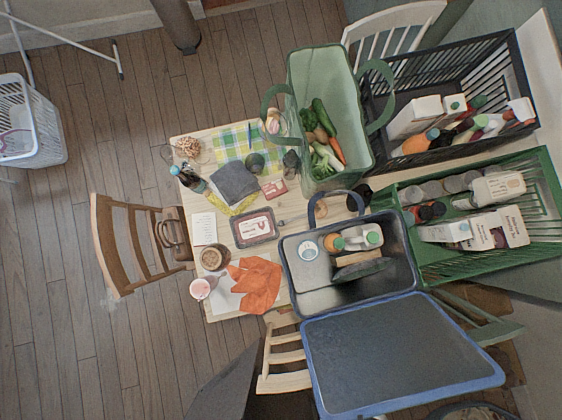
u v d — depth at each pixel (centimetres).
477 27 97.2
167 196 175.2
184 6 156.0
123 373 165.7
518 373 152.9
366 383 49.4
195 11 179.7
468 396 164.8
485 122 74.3
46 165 173.8
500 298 146.4
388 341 56.4
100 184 175.8
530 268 98.1
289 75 68.1
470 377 46.7
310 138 89.5
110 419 163.5
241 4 186.4
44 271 170.9
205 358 166.4
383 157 77.8
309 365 55.6
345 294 81.0
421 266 95.5
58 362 166.3
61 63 182.8
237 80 182.2
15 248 172.2
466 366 48.5
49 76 182.0
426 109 80.7
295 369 165.9
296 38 184.8
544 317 131.8
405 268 75.0
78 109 180.1
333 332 61.8
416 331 57.1
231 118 179.8
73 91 181.2
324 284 96.4
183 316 168.6
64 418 163.6
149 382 165.2
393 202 98.4
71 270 171.0
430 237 90.0
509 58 87.0
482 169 90.6
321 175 88.5
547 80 78.0
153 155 177.5
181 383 165.1
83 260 171.5
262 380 85.5
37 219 173.8
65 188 175.5
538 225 89.8
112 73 182.4
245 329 168.0
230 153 100.7
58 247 172.2
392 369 50.7
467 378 46.7
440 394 45.5
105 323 168.2
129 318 168.5
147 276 99.2
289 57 67.8
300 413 134.2
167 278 170.6
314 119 92.3
